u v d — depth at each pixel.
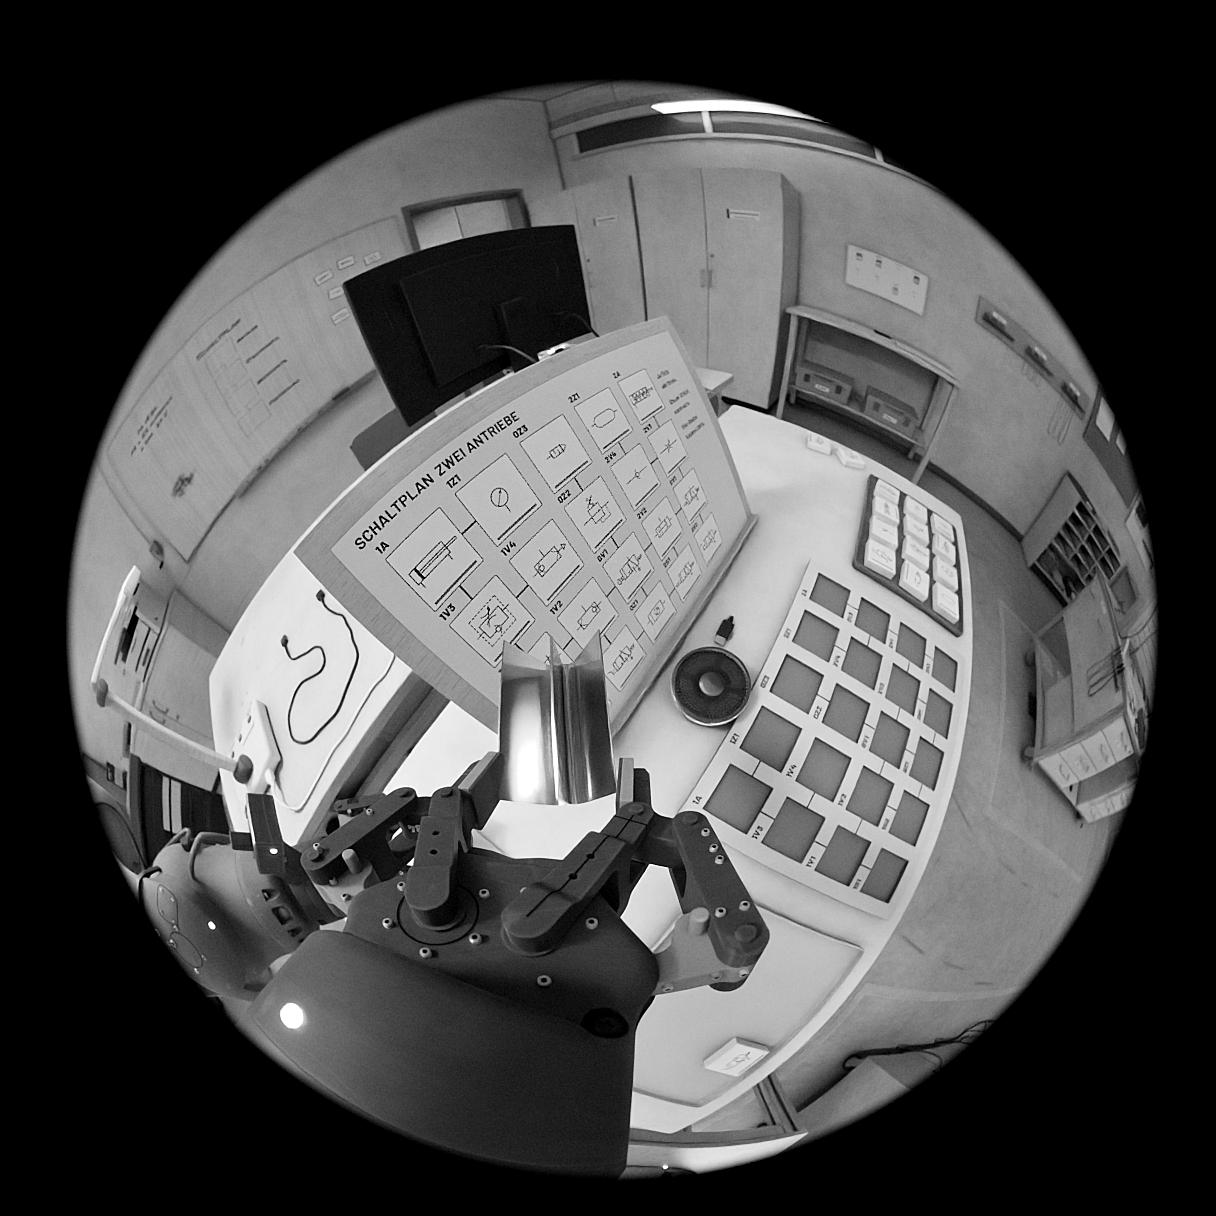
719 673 0.353
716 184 0.600
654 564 0.354
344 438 1.528
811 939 0.212
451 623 0.225
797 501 0.508
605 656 0.332
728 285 1.290
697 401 0.354
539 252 0.365
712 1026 0.171
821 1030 0.394
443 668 0.227
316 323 0.829
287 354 0.810
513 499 0.237
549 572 0.272
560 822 0.320
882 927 0.193
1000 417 0.846
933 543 0.427
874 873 0.229
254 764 0.333
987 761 0.755
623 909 0.086
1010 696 0.840
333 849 0.066
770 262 0.995
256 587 1.392
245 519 1.143
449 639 0.226
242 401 0.728
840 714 0.328
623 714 0.357
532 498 0.248
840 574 0.428
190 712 0.808
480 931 0.054
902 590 0.398
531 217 1.194
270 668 0.476
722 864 0.076
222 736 0.404
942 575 0.381
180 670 0.725
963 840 0.638
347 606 0.173
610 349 0.258
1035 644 0.786
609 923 0.060
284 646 0.494
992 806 0.646
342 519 0.159
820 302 1.286
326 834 0.444
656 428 0.318
